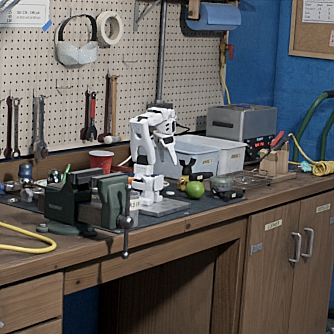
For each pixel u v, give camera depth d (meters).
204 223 2.579
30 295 2.040
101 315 3.222
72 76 2.888
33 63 2.734
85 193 2.268
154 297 3.076
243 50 3.762
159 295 3.062
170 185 2.922
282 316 3.111
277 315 3.078
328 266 3.361
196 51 3.435
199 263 2.945
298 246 3.048
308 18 3.861
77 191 2.242
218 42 3.549
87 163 3.020
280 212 2.971
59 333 2.145
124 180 2.218
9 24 2.624
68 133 2.916
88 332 3.206
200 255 2.939
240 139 3.285
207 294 2.939
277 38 3.980
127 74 3.116
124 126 3.148
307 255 3.138
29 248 2.047
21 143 2.747
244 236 2.840
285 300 3.109
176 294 3.017
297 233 3.048
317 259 3.270
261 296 2.957
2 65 2.630
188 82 3.424
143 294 3.104
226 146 3.284
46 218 2.403
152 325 3.096
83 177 2.214
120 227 2.205
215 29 3.297
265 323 3.014
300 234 3.120
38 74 2.760
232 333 2.884
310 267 3.232
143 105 3.218
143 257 2.413
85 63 2.929
